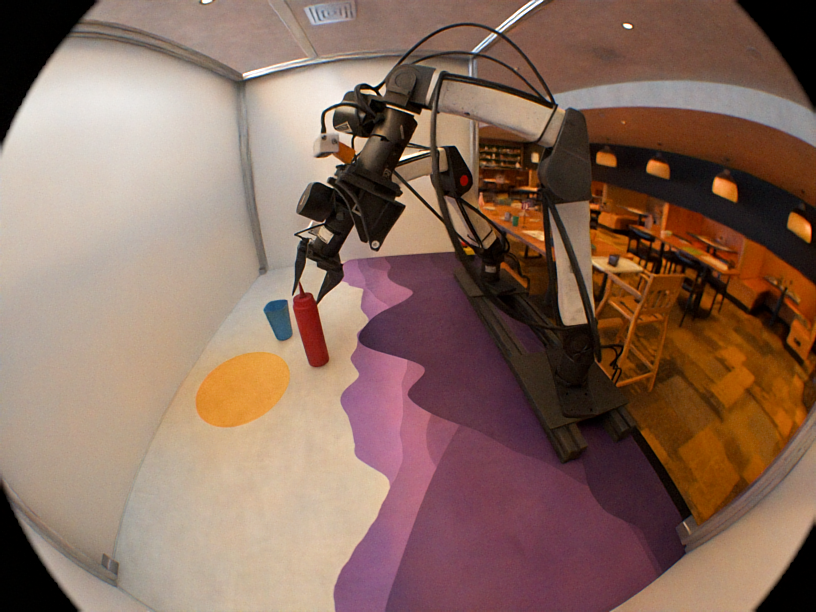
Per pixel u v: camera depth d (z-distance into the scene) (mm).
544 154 353
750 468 687
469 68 864
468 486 380
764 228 2276
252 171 976
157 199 462
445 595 233
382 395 557
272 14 1179
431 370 618
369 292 959
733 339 1901
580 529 285
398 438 466
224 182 807
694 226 4148
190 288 642
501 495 360
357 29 1868
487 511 340
